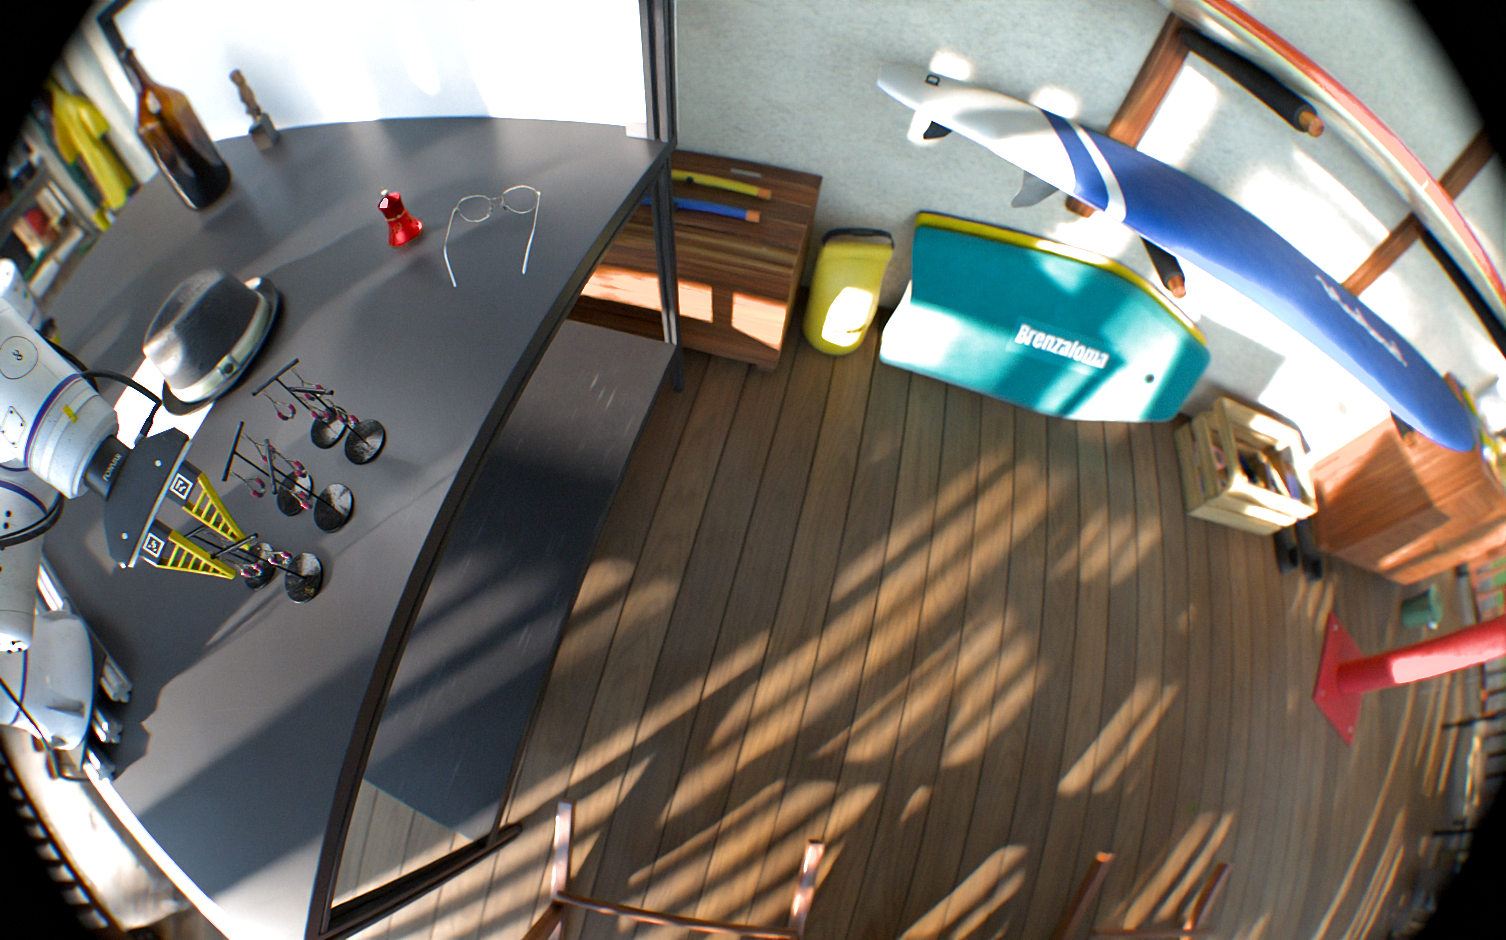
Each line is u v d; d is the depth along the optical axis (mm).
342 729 393
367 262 641
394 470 511
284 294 612
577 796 1051
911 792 1102
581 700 1147
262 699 388
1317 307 638
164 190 784
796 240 1179
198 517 318
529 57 690
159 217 728
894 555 1351
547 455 1151
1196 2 317
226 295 497
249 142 842
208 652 395
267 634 418
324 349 572
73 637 298
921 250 1294
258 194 732
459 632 973
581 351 1273
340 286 620
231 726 367
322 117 827
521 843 986
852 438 1484
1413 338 842
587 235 671
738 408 1498
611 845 1009
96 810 673
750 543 1339
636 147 769
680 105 1193
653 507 1360
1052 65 838
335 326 589
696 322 1408
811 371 1569
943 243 1267
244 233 679
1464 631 663
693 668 1201
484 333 593
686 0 917
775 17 925
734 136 1254
